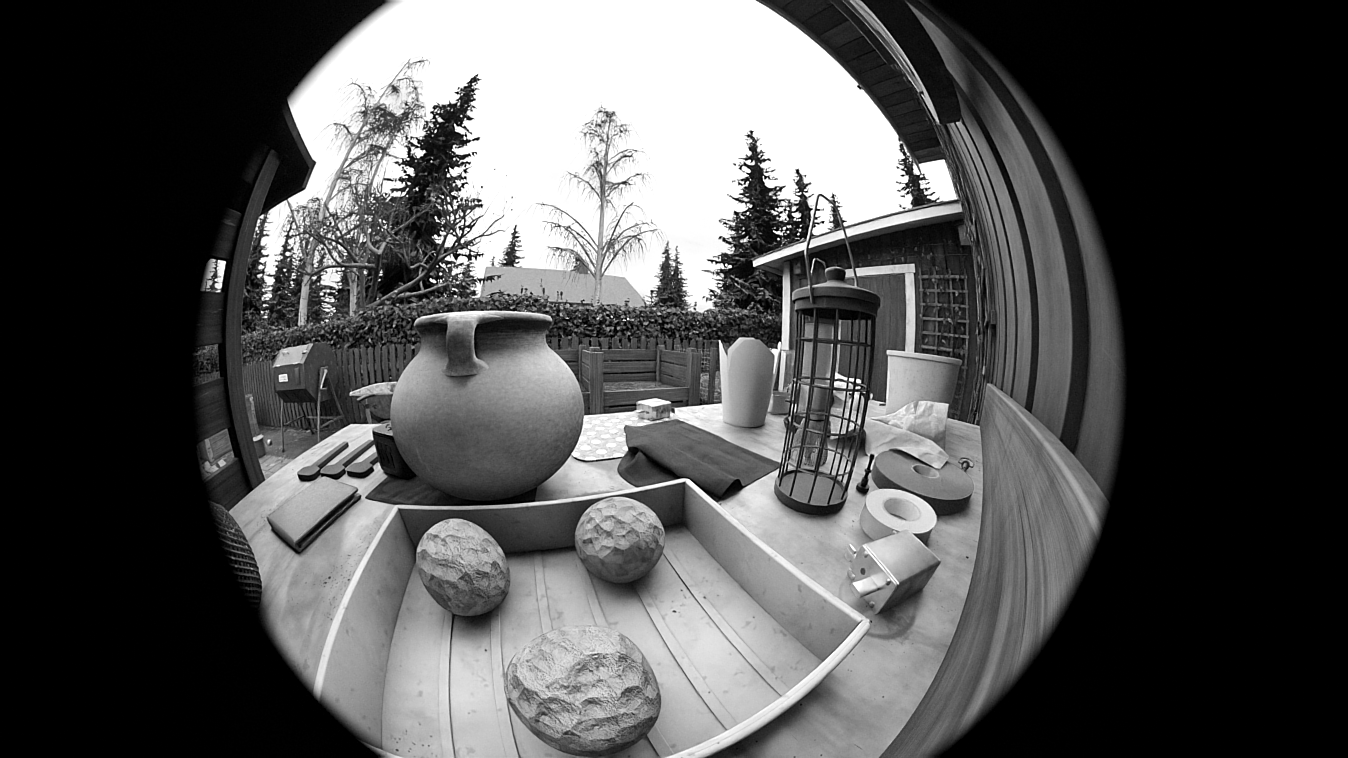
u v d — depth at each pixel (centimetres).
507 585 10.2
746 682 6.4
